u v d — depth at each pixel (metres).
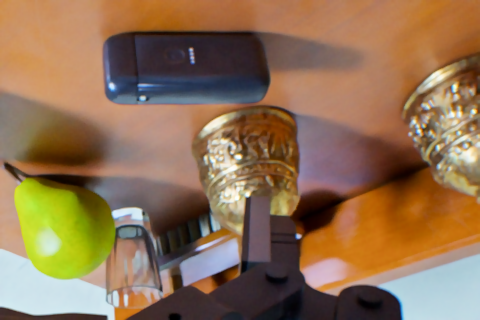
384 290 0.121
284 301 0.121
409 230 0.431
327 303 0.127
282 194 0.357
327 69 0.341
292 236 0.150
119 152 0.402
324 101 0.366
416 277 0.468
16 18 0.297
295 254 0.143
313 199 0.473
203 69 0.297
